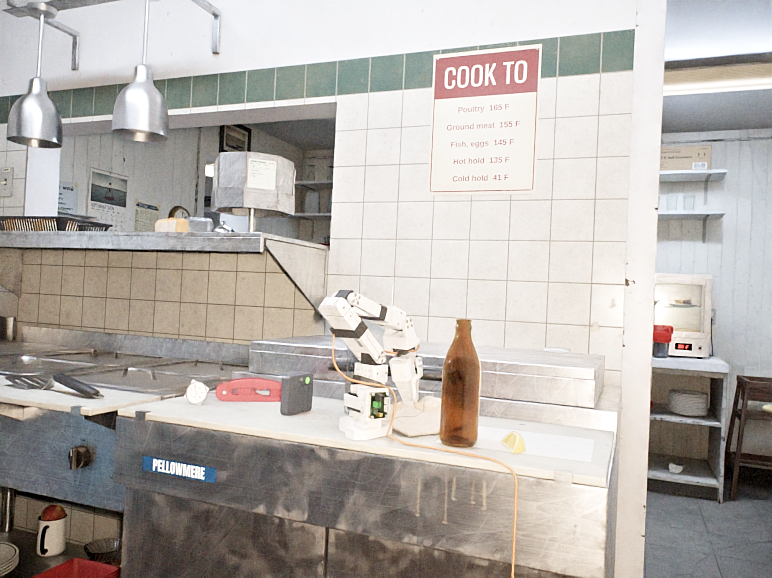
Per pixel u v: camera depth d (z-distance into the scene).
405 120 1.800
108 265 2.197
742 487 4.081
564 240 1.626
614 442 1.127
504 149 1.689
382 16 1.838
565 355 1.467
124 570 1.172
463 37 1.744
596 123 1.606
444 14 1.767
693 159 4.184
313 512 0.997
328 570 1.016
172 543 1.133
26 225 1.976
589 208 1.605
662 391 4.447
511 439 0.985
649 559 2.831
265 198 1.650
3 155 2.411
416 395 1.159
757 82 3.158
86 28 2.272
